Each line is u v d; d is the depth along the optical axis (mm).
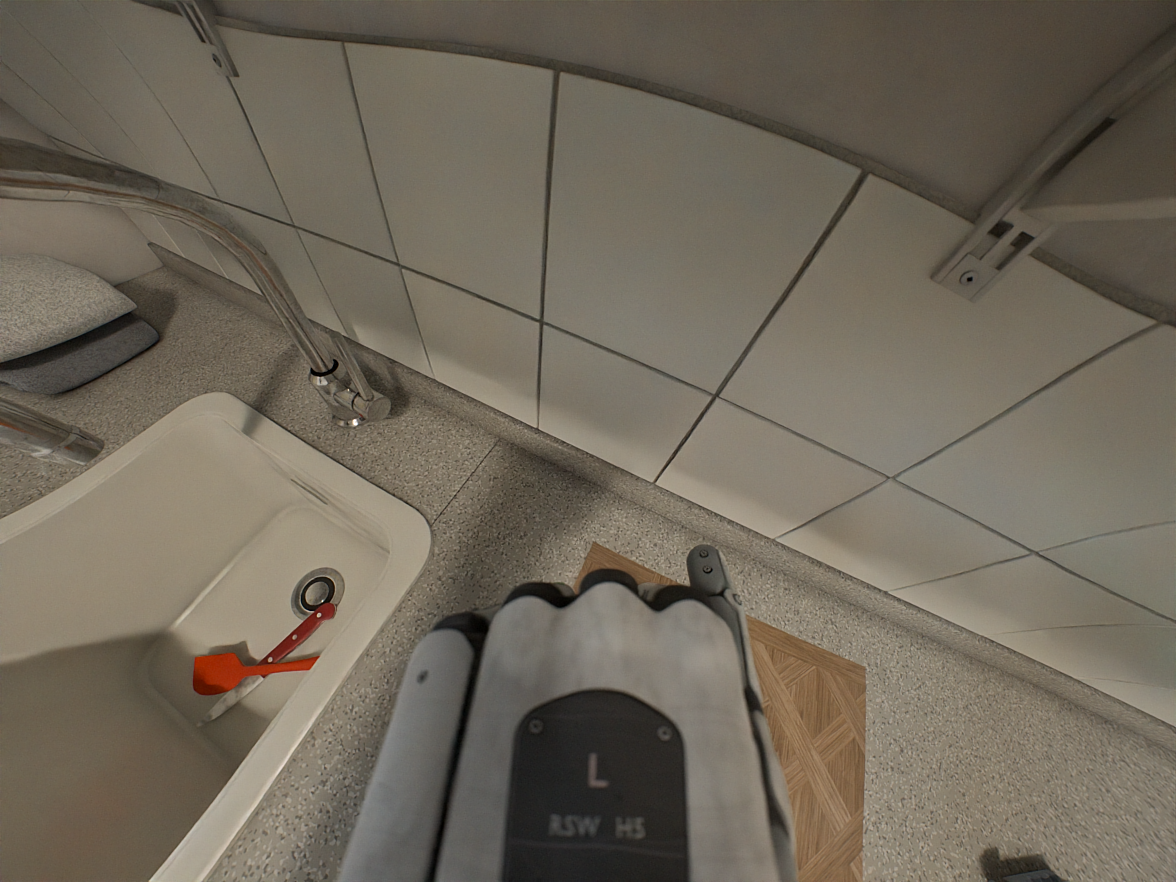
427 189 199
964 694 307
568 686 57
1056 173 90
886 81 95
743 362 202
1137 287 99
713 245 160
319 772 199
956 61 84
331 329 407
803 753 259
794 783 244
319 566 469
